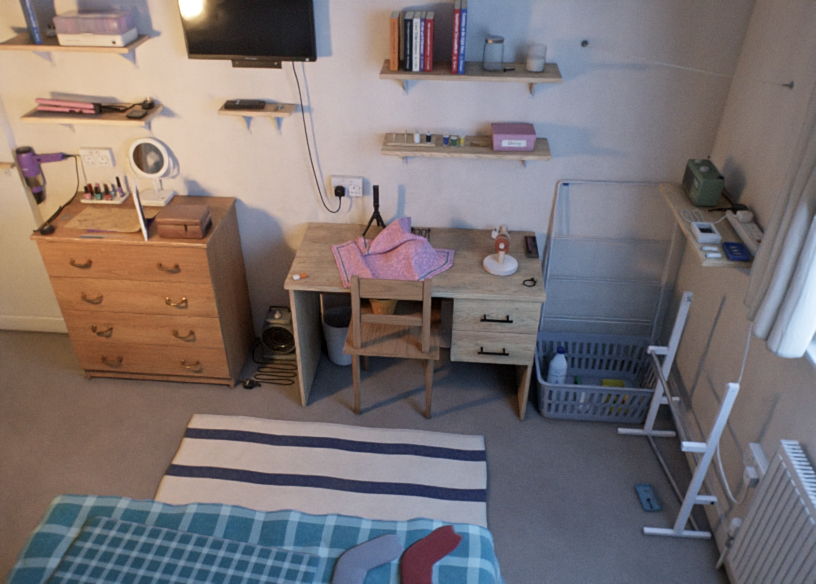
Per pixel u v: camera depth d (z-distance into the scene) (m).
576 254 3.229
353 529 2.002
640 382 3.276
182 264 2.916
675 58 2.679
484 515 2.710
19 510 2.743
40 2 2.776
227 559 1.910
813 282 1.827
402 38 2.729
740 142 2.604
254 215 3.266
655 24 2.614
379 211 3.192
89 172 3.212
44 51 2.853
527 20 2.647
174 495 2.794
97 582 1.851
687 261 3.113
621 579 2.485
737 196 2.607
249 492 2.811
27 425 3.138
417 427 3.123
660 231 3.120
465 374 3.429
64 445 3.035
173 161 3.138
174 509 2.058
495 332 2.852
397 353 2.878
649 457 2.971
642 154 2.917
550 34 2.669
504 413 3.198
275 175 3.132
